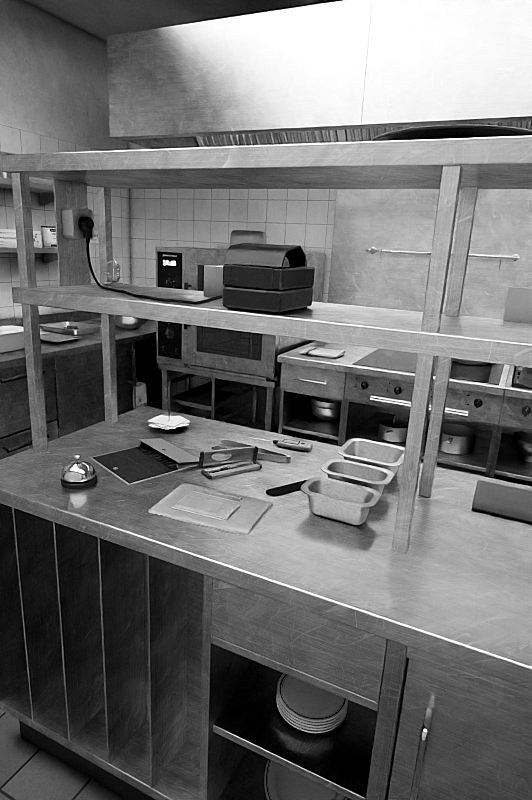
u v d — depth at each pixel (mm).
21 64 3170
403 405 2838
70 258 1503
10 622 1561
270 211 3698
